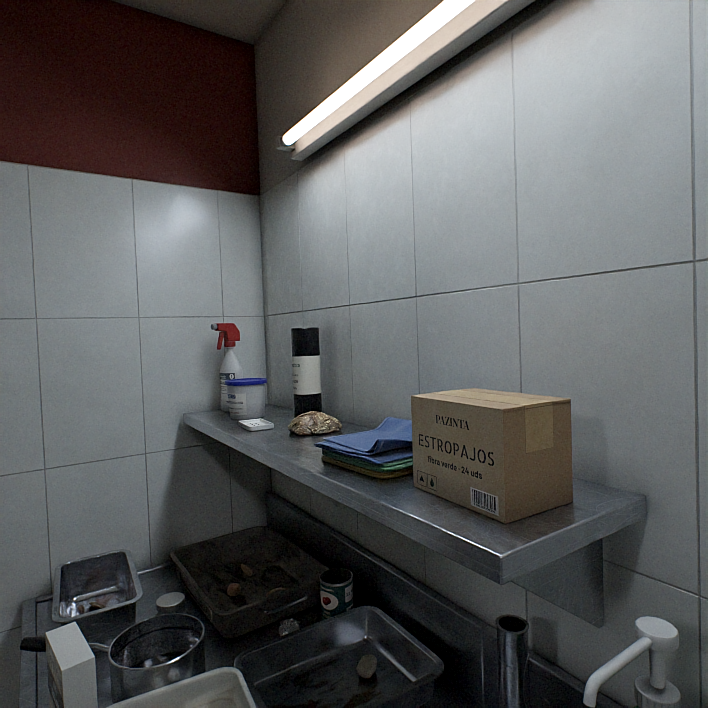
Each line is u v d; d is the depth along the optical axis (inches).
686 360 23.05
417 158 38.05
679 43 22.65
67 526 52.27
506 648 27.32
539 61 28.78
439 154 36.03
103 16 54.10
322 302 51.50
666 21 23.06
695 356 22.76
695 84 22.21
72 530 52.53
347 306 47.51
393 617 41.89
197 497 59.86
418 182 38.09
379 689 36.09
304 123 45.78
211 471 60.80
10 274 49.36
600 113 25.90
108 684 37.70
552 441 23.07
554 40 27.91
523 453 22.08
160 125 57.48
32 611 47.87
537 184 29.29
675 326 23.37
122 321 55.11
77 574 50.48
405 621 40.51
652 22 23.57
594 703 18.09
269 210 61.62
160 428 57.43
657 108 23.57
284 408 58.75
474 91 32.98
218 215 61.11
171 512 58.18
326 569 48.79
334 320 49.65
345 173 46.66
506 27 30.93
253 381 51.24
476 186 33.24
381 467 28.67
